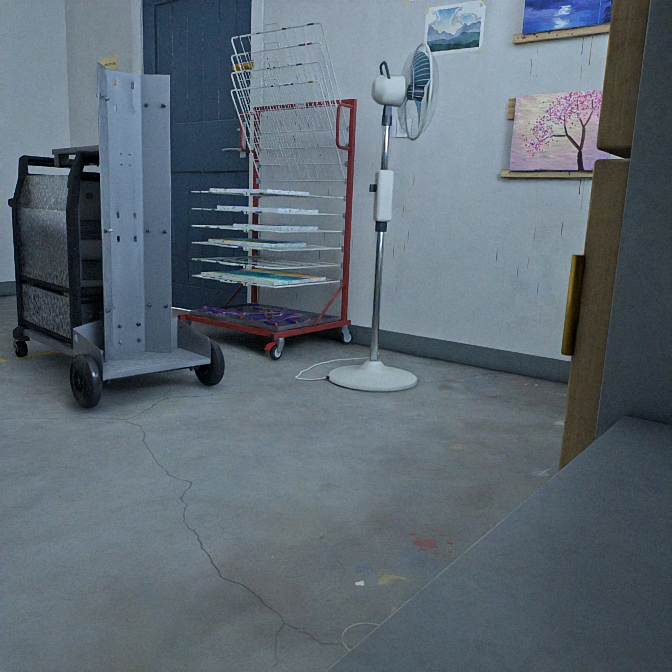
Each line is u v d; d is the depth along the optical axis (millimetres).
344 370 2749
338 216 3454
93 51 4562
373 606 1168
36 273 2673
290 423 2145
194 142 4057
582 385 323
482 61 2864
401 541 1404
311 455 1874
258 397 2424
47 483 1617
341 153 3388
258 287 3868
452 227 3058
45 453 1807
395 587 1231
